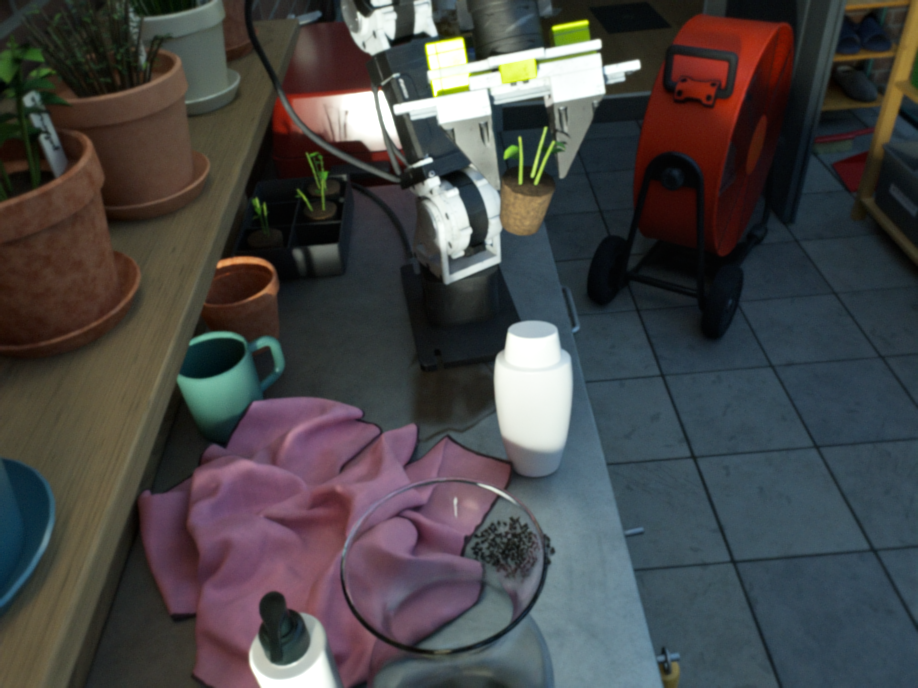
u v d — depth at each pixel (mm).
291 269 1024
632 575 653
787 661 1465
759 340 2191
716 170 1961
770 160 2469
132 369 467
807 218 2671
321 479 751
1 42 657
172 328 496
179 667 616
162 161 594
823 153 3020
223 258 1067
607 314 2329
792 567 1620
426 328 916
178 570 678
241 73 857
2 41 658
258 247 1015
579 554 672
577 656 601
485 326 912
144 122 566
